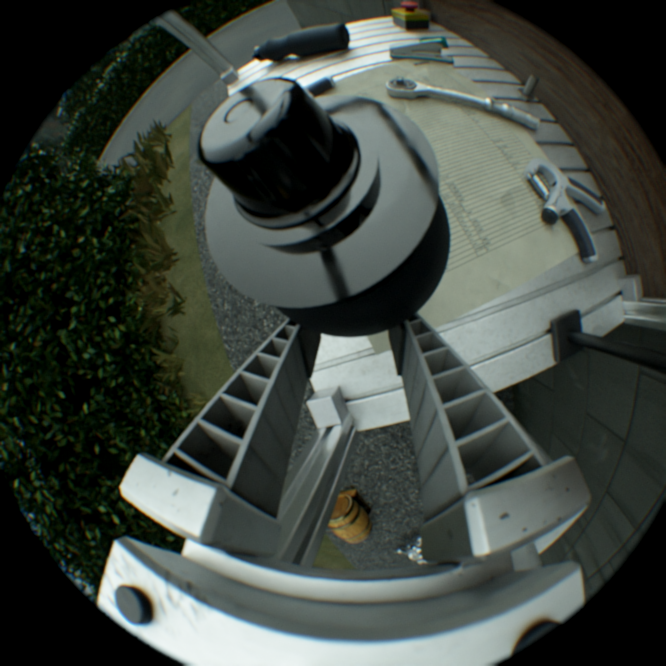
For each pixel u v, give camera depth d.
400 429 1.067
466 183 0.199
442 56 0.131
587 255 0.147
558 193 0.142
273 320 1.156
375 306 0.056
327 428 0.253
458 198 0.206
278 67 0.214
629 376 0.158
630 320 0.124
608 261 0.143
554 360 0.196
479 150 0.182
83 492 0.391
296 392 0.072
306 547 0.102
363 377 0.269
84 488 0.434
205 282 1.254
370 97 0.200
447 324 0.245
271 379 0.055
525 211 0.182
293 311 0.063
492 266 0.209
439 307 0.234
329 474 0.171
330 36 0.131
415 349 0.061
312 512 0.125
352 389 0.275
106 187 0.939
